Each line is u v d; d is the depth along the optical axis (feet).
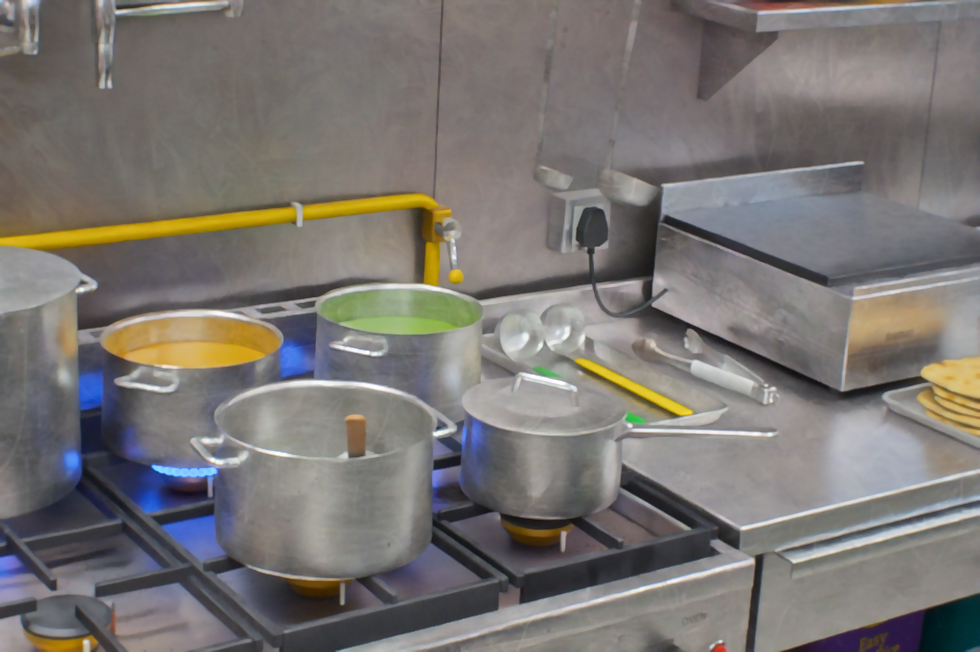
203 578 6.774
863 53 10.501
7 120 7.916
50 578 6.576
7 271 7.137
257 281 8.792
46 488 7.088
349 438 6.412
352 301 8.528
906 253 9.257
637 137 9.789
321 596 6.973
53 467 7.099
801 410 8.727
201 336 8.099
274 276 8.834
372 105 8.865
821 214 9.892
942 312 9.022
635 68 9.655
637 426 7.253
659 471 7.945
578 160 9.621
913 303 8.893
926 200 11.112
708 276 9.480
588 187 9.705
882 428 8.560
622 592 6.966
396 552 6.740
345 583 6.959
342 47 8.691
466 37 9.044
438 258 9.207
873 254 9.209
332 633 6.485
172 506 7.717
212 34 8.317
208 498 7.811
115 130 8.194
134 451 7.547
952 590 8.338
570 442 7.170
